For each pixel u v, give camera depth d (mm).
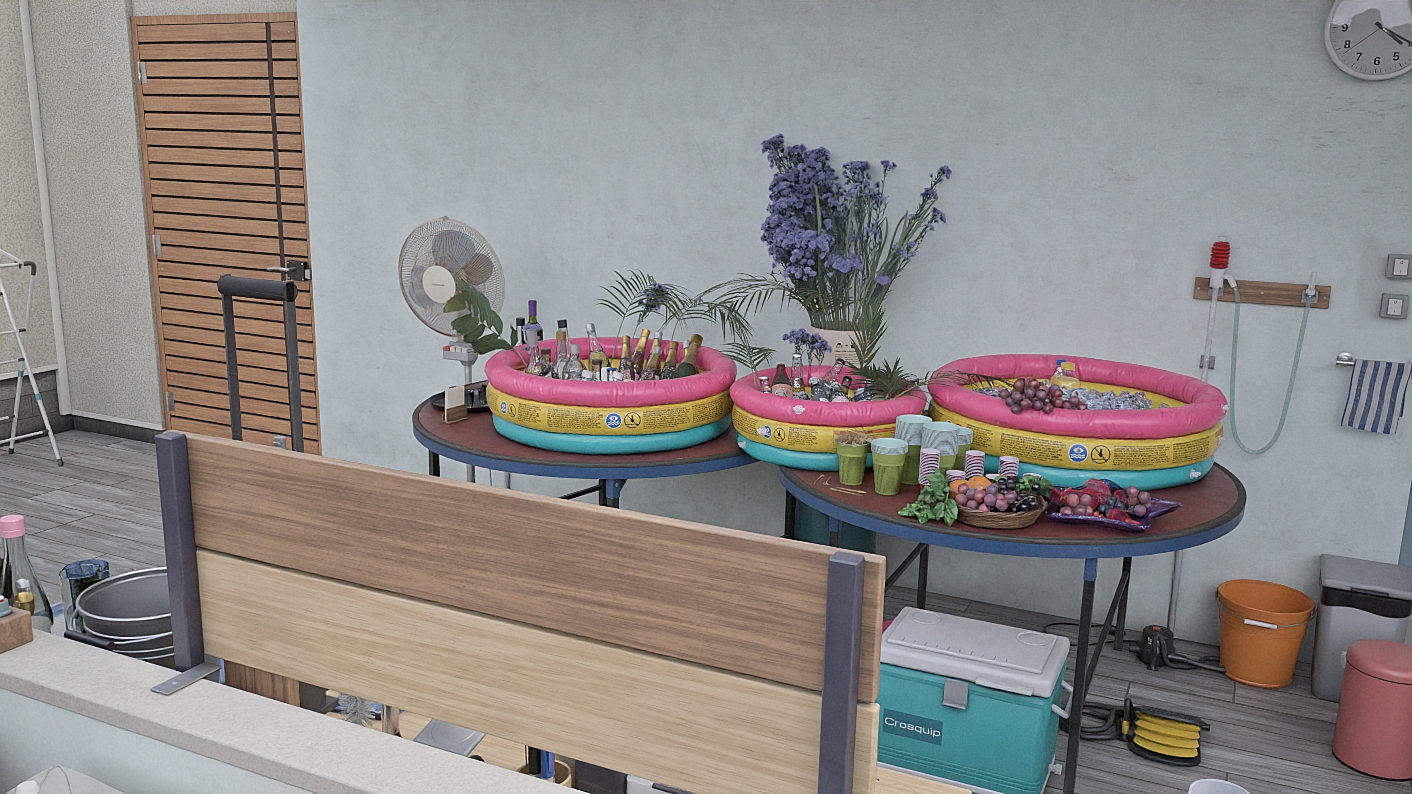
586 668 1311
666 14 4432
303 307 5560
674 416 3476
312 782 1338
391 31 4987
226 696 1500
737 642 1220
